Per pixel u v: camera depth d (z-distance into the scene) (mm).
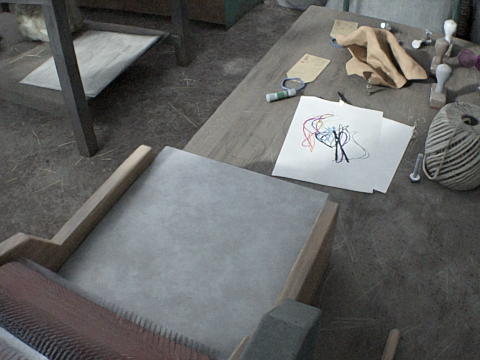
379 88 864
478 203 637
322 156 720
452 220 616
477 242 584
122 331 339
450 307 514
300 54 963
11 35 2552
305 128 774
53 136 2111
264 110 815
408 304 522
